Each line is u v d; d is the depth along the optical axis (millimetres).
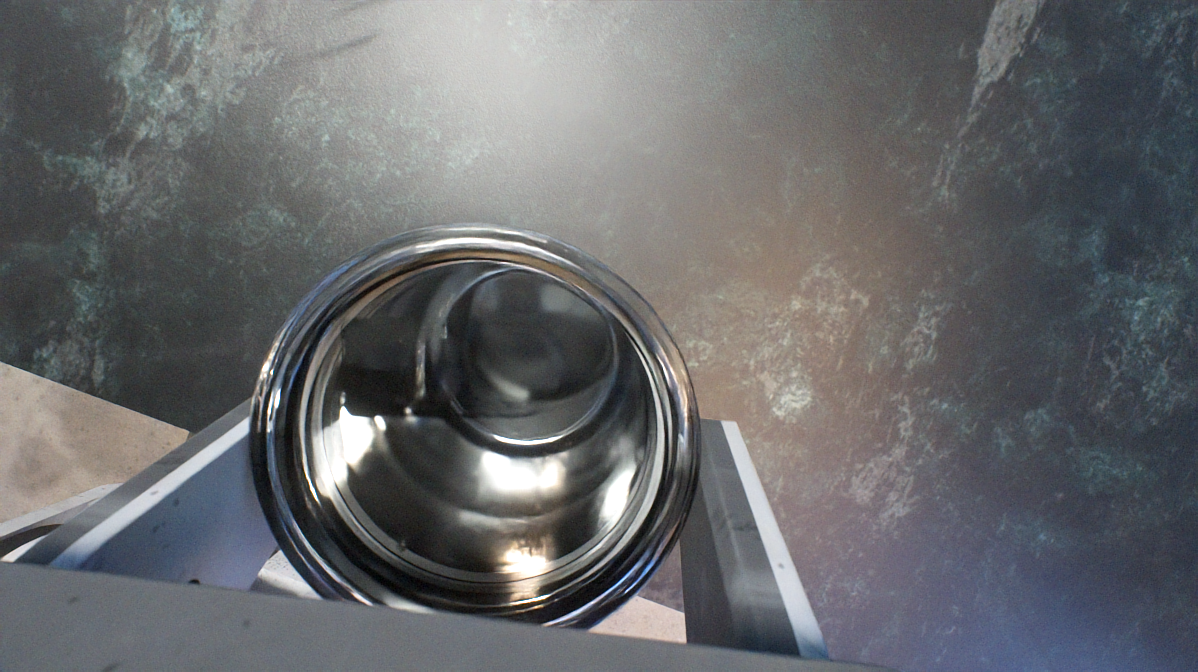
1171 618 212
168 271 185
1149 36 184
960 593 208
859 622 209
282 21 176
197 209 182
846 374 196
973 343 196
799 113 184
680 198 186
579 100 181
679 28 179
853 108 184
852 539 204
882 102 184
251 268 185
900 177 188
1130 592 210
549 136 183
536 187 185
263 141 180
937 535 205
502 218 186
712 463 93
